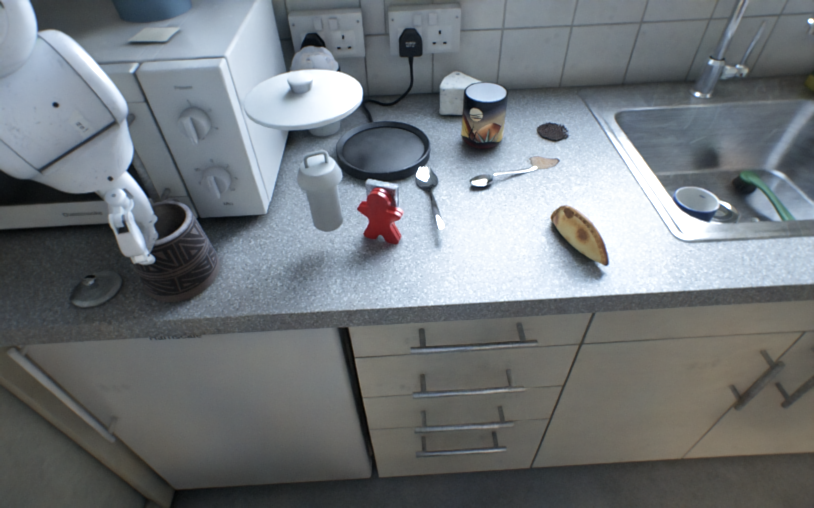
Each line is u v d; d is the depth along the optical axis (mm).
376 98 1082
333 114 523
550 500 1282
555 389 914
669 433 1091
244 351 834
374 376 847
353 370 1020
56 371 850
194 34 676
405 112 1030
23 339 655
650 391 940
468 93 889
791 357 871
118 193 443
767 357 836
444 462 1148
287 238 750
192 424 1021
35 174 352
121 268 713
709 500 1272
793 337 823
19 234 777
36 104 326
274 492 1318
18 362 747
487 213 779
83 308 659
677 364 870
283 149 905
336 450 1152
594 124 972
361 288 671
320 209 657
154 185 719
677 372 891
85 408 982
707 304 675
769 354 860
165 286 639
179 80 606
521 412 977
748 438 1133
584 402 960
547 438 1077
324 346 835
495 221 765
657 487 1298
